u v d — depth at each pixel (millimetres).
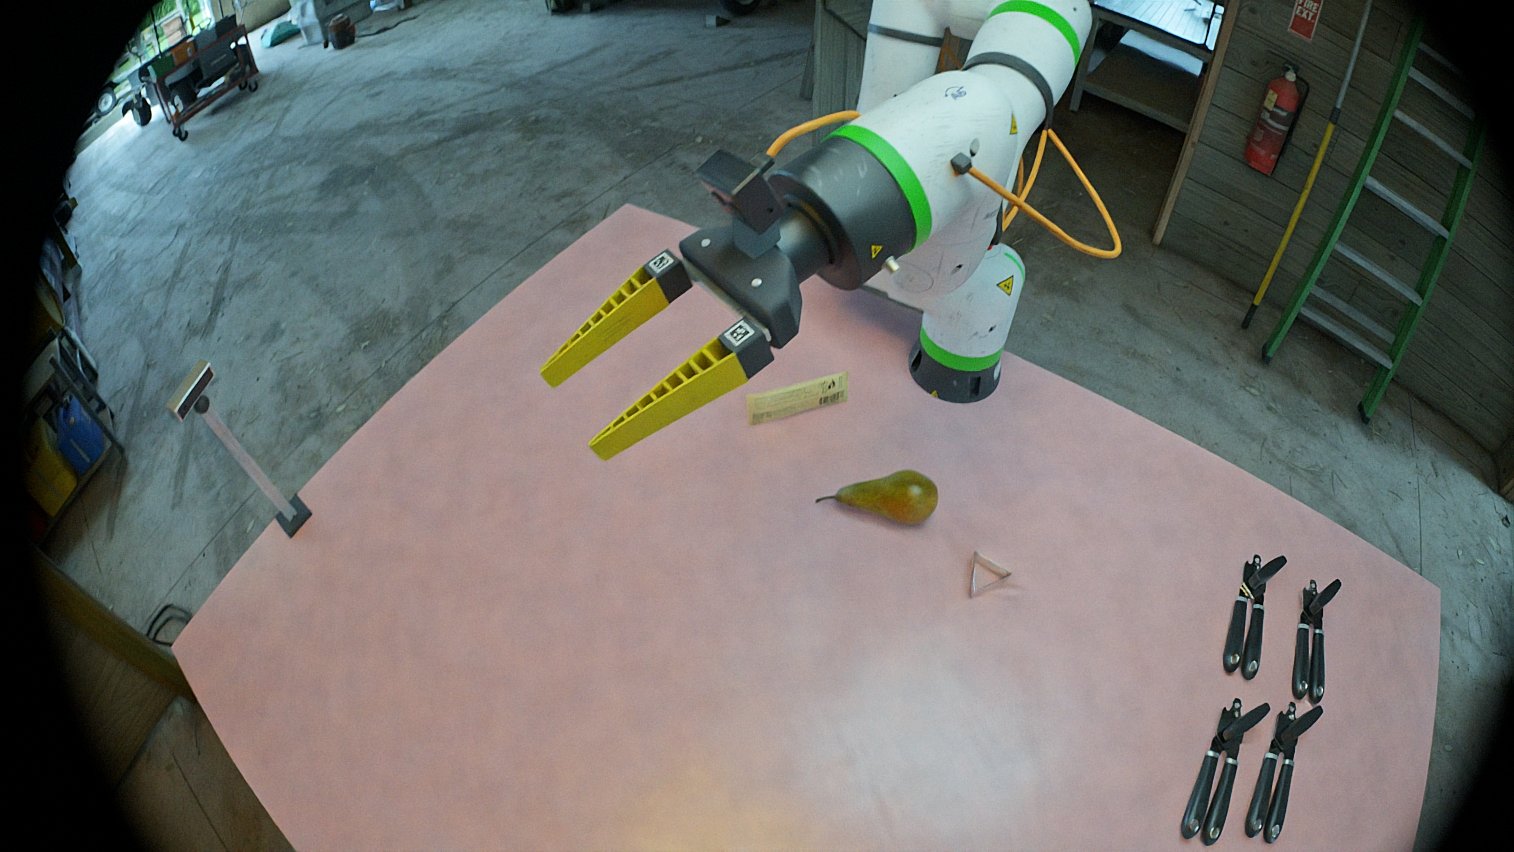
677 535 926
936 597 871
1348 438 1998
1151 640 820
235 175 3412
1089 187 632
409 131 3406
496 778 707
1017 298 943
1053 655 815
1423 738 655
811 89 3306
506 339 1163
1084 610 853
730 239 446
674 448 1016
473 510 943
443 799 681
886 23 784
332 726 720
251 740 684
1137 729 744
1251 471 1907
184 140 4252
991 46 638
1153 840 649
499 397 1078
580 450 1013
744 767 735
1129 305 2385
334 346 2241
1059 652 818
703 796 711
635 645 827
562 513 944
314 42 5527
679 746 748
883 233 432
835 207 414
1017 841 669
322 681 758
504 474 983
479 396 1079
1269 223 2233
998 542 921
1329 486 1864
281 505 877
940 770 730
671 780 722
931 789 715
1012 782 715
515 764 721
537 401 1072
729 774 729
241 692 726
